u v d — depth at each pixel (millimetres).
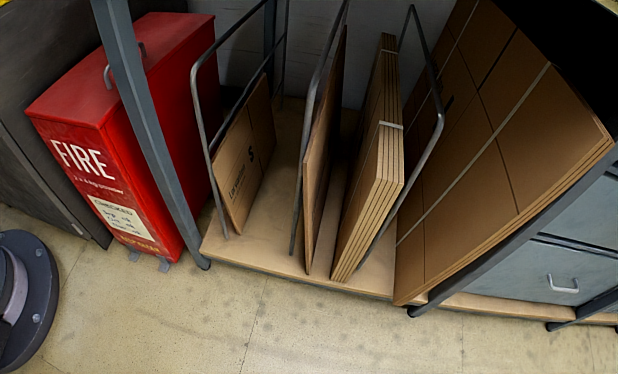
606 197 333
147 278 765
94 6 244
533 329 759
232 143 618
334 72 560
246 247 715
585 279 524
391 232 783
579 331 748
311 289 807
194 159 763
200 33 607
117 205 575
